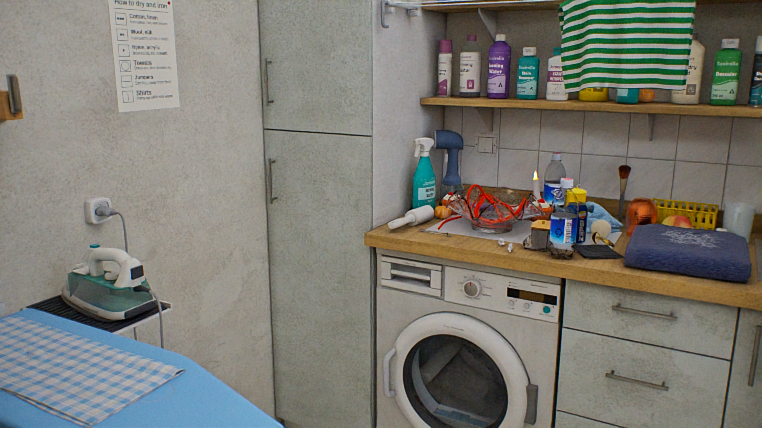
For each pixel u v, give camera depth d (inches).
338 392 87.68
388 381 79.62
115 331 52.79
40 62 56.76
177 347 75.72
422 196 84.97
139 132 67.18
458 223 82.74
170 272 73.34
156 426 37.27
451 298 76.31
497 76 84.59
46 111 57.80
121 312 53.23
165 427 37.17
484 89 92.02
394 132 82.18
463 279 74.98
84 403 39.44
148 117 67.99
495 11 87.72
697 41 73.73
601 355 68.24
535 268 68.15
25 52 55.46
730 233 69.60
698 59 73.49
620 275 63.88
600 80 65.67
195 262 76.70
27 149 56.64
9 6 53.80
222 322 82.27
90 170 62.52
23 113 55.94
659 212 77.81
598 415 69.82
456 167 90.68
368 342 83.33
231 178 80.58
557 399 71.82
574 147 87.31
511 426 74.05
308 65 78.94
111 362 44.79
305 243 85.07
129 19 64.36
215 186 78.20
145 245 69.66
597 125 85.22
